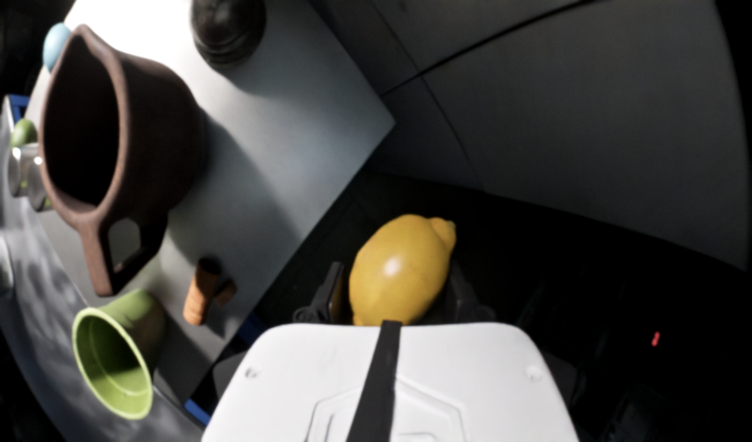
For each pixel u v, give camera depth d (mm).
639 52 72
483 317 101
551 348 1339
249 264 310
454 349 68
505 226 1425
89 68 109
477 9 160
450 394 55
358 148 334
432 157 401
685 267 716
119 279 131
